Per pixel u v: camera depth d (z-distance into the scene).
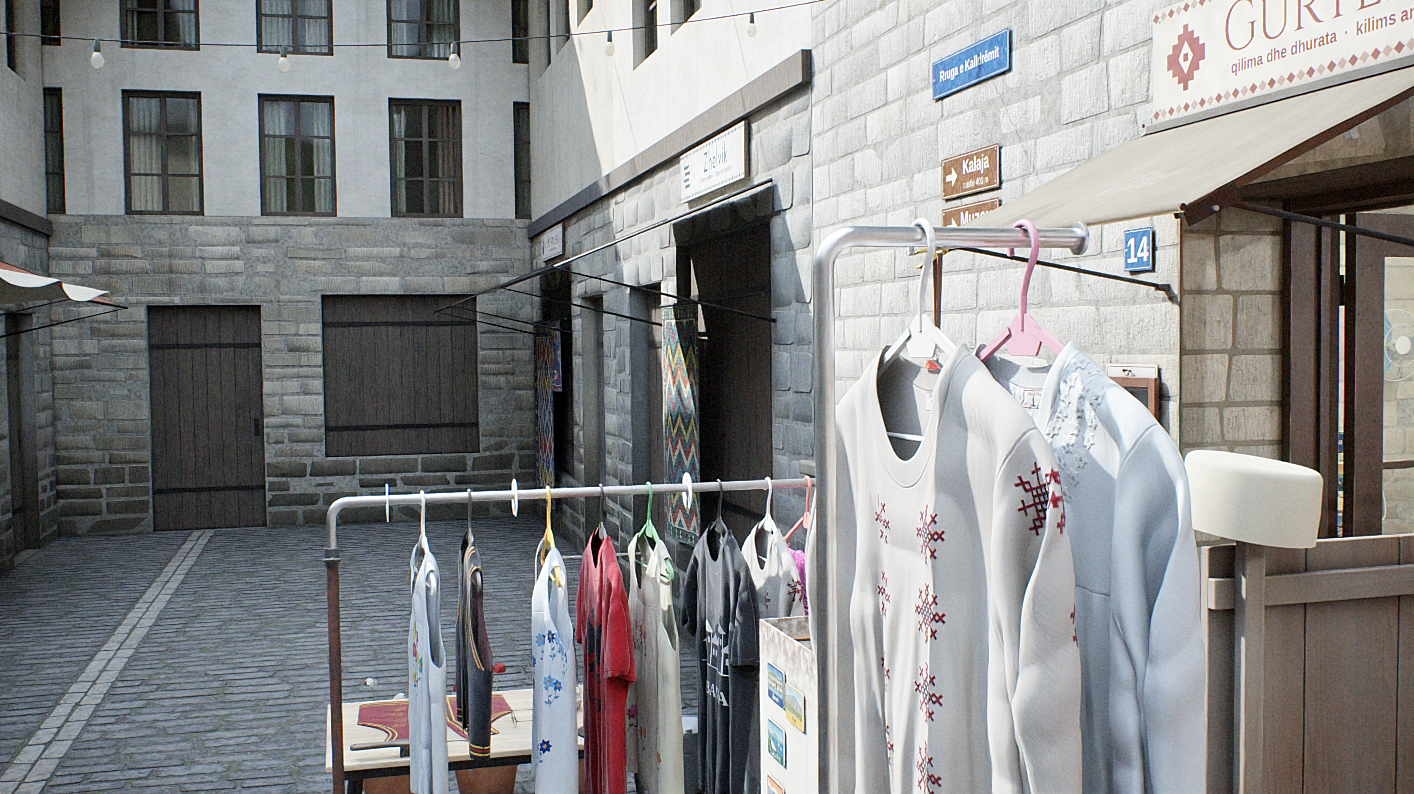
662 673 3.179
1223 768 1.804
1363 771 1.866
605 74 10.382
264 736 6.442
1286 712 1.827
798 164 6.107
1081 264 3.809
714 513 7.918
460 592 3.274
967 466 1.204
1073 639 1.094
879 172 5.204
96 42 3.655
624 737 3.190
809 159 5.964
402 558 11.838
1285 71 2.928
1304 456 3.445
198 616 9.357
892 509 1.331
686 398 7.873
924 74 4.785
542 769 3.143
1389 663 1.870
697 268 8.154
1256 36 3.018
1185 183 2.413
